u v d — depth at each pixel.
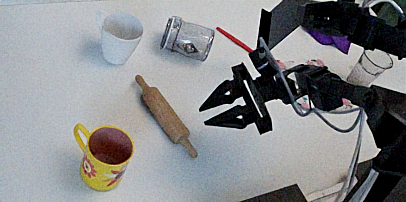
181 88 1.179
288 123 1.230
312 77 0.887
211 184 1.031
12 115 0.970
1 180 0.875
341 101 0.864
